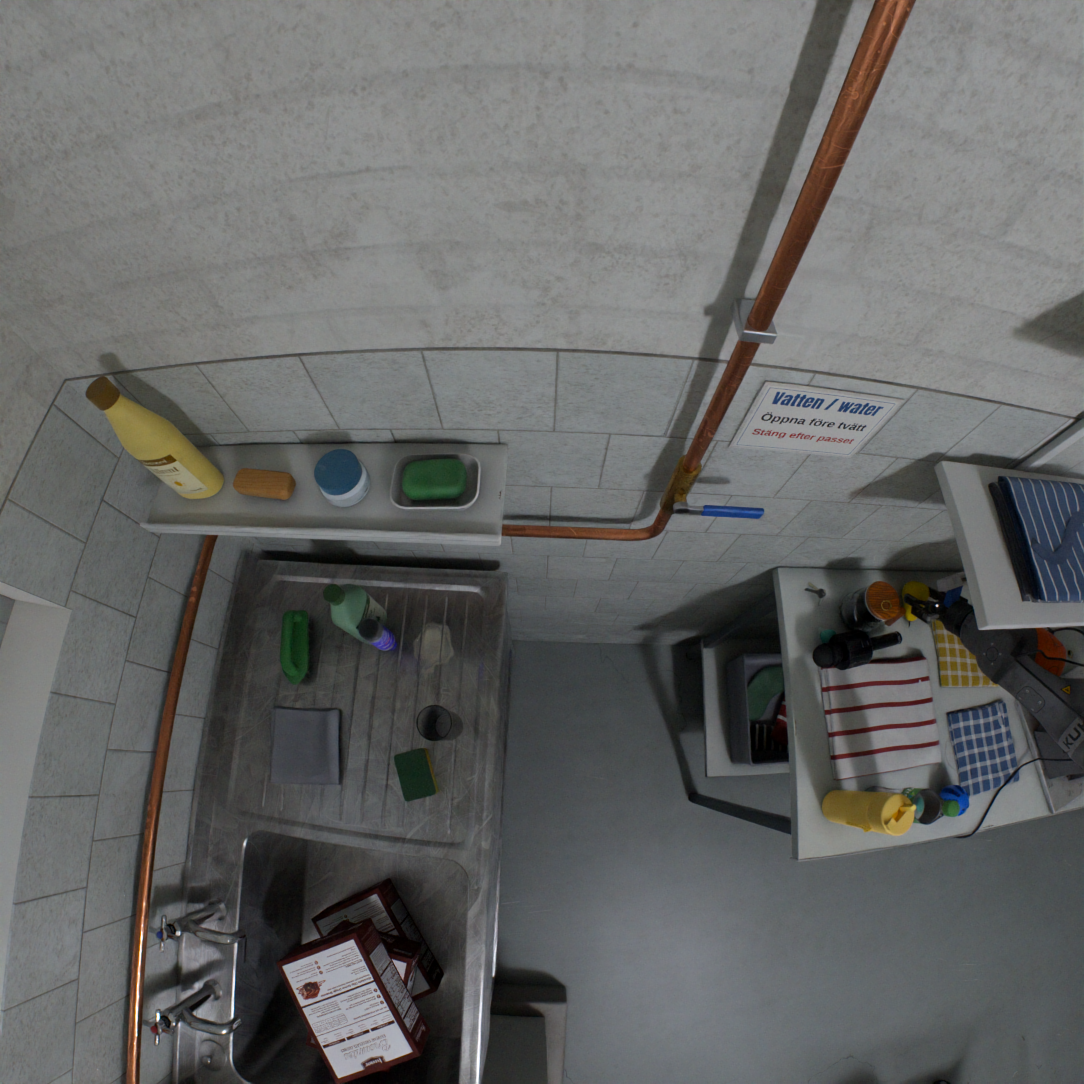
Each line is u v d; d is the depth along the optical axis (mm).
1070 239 291
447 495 625
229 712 956
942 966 1318
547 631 1756
